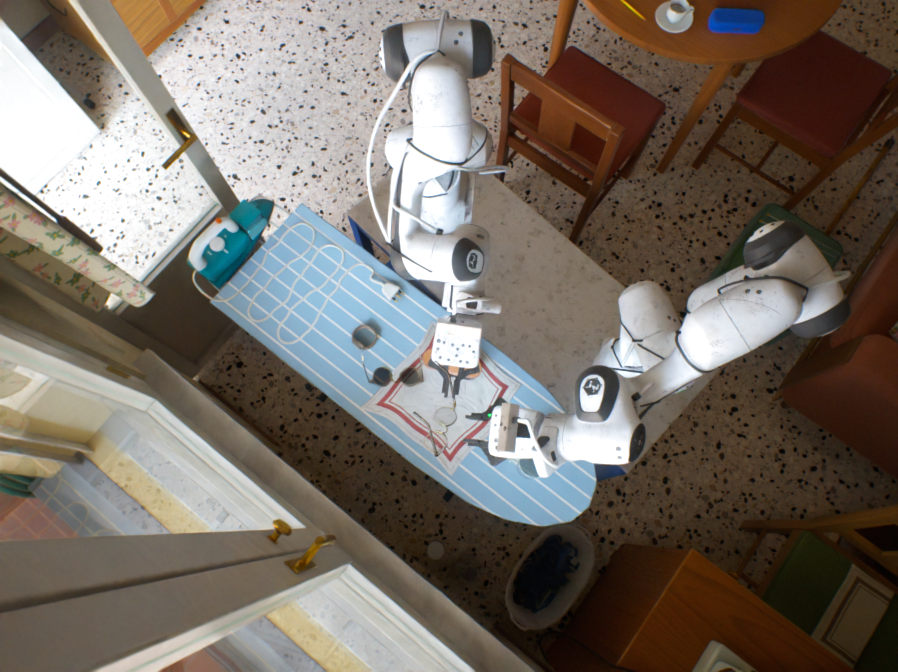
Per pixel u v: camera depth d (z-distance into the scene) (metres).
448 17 1.255
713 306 1.113
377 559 1.434
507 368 1.641
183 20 2.885
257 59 2.902
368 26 2.945
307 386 2.508
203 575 0.638
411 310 1.683
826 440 2.442
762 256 1.126
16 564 0.410
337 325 1.674
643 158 2.760
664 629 1.570
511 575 2.176
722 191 2.717
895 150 2.762
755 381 2.503
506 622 2.281
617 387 1.180
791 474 2.410
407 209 1.294
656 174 2.740
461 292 1.355
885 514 1.617
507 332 1.785
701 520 2.368
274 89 2.860
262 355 2.542
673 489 2.398
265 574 0.801
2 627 0.345
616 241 2.660
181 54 2.911
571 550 2.290
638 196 2.713
